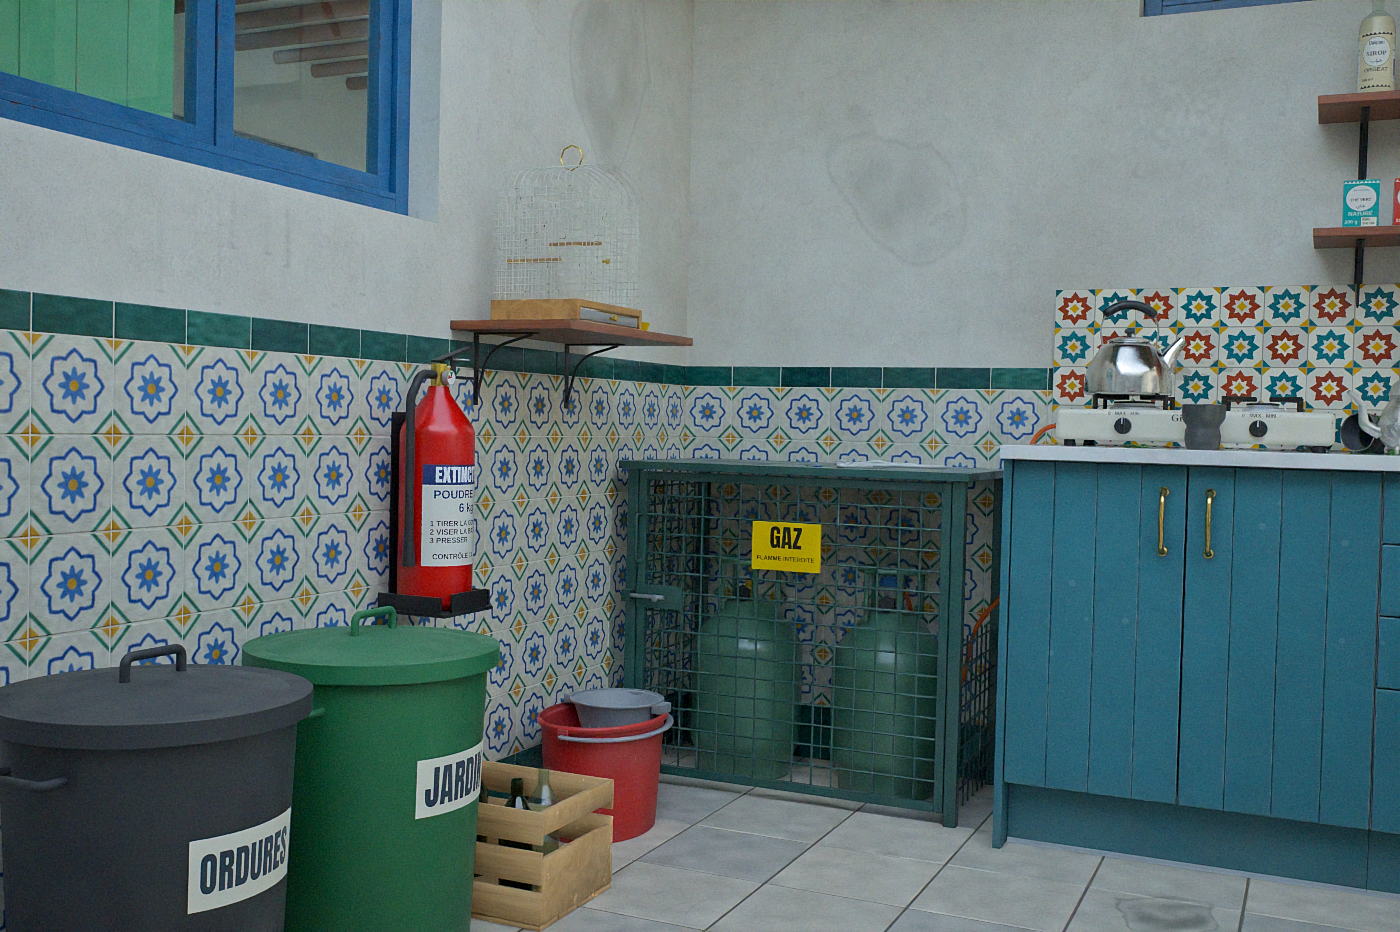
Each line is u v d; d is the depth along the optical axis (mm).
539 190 3268
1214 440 2905
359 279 2675
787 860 2976
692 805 3385
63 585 2067
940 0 3708
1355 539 2779
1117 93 3519
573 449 3452
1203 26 3430
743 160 3956
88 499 2103
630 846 3046
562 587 3426
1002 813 3100
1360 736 2780
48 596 2043
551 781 2820
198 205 2290
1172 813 2997
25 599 2007
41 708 1748
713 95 3993
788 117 3896
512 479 3198
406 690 2155
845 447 3837
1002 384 3651
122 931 1716
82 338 2084
